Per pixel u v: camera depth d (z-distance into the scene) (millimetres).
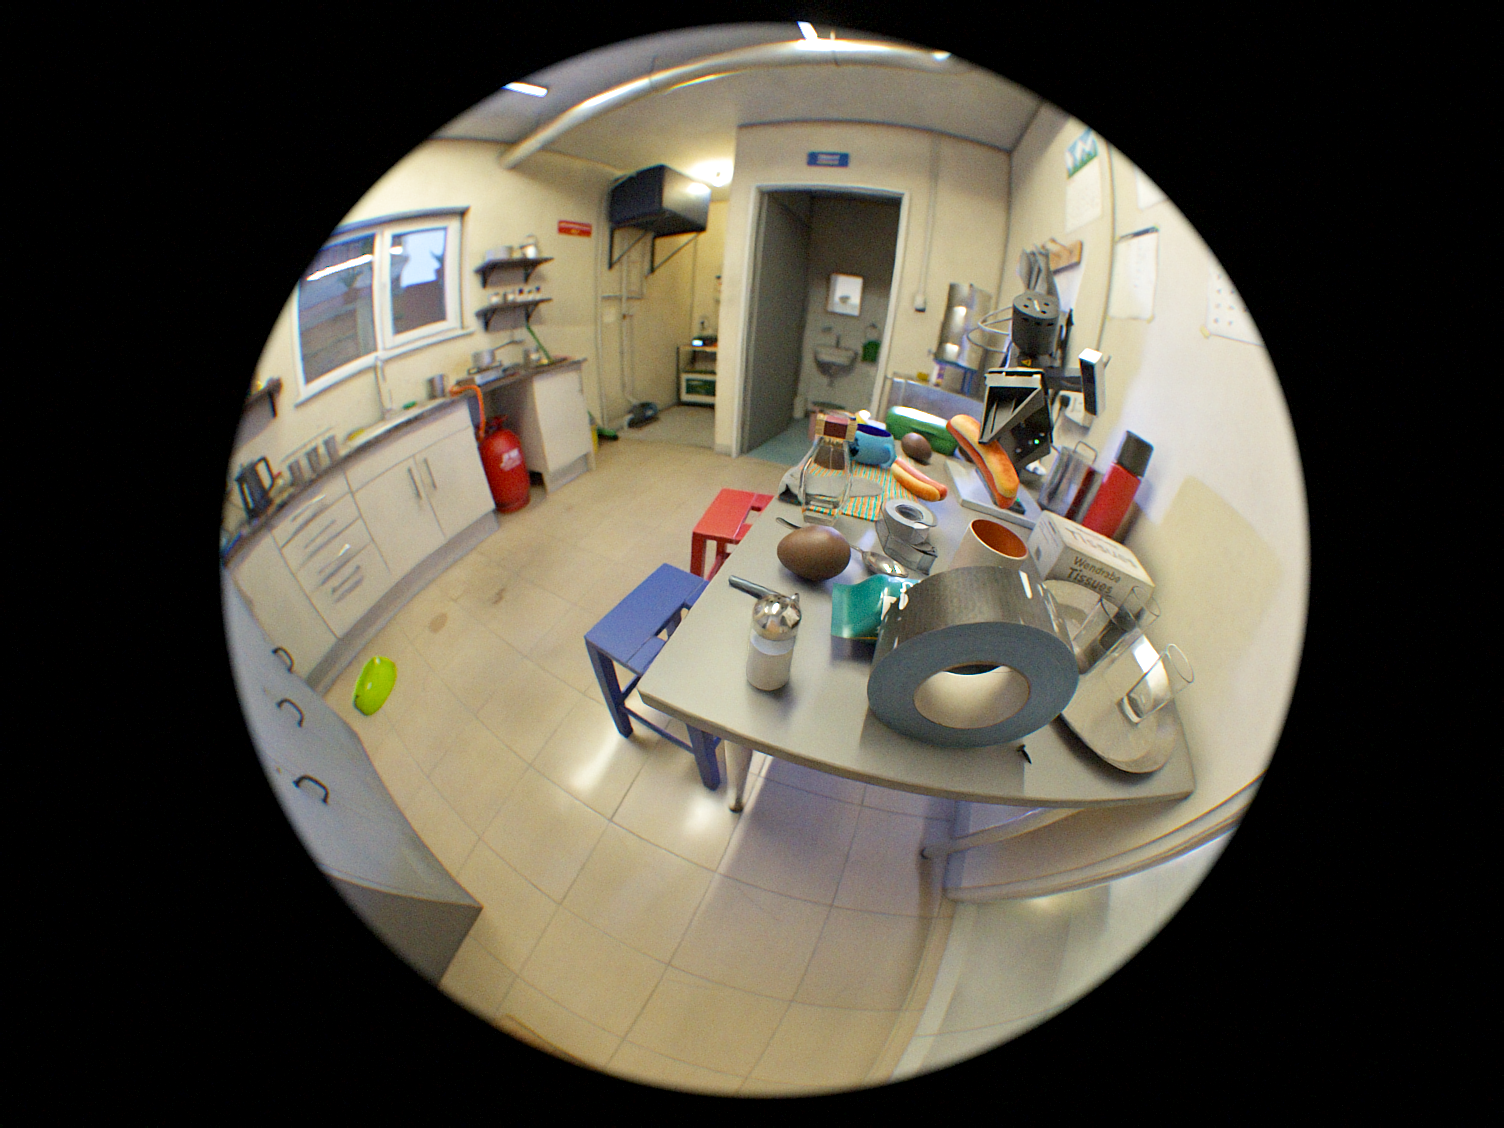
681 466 2326
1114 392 453
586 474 2171
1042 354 275
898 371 1764
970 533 338
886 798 775
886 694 209
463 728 749
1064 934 276
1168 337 228
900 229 1225
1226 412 136
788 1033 219
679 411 3518
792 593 356
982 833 455
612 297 2177
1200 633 200
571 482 2070
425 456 1003
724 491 1083
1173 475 289
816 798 780
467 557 1390
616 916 457
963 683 233
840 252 2437
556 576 1365
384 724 624
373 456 735
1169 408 278
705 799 759
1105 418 501
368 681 688
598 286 1959
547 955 303
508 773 690
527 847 538
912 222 1159
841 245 2384
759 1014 273
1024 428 331
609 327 2323
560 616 1195
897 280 1418
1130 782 157
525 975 222
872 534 458
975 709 209
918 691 211
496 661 980
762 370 2288
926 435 783
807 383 3433
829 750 226
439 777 590
